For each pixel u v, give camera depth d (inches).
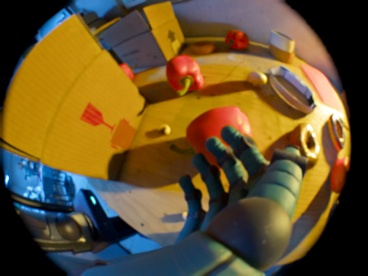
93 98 5.16
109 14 9.52
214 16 8.94
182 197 6.32
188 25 12.30
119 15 10.42
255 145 2.51
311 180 3.08
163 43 9.62
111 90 6.15
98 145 6.23
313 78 4.38
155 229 5.88
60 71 2.58
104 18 10.34
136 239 34.58
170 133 8.26
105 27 10.00
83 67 3.80
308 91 4.28
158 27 7.82
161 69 12.12
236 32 7.37
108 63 5.16
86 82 4.38
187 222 2.88
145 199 6.97
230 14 7.38
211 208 2.78
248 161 2.31
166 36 9.42
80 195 12.68
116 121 7.24
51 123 3.05
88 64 4.01
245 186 2.43
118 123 7.45
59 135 3.61
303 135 3.79
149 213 6.48
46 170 41.81
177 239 2.38
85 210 11.25
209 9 7.88
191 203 3.33
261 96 6.86
